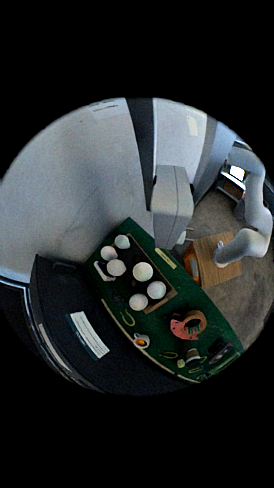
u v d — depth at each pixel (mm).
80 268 455
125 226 505
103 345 186
